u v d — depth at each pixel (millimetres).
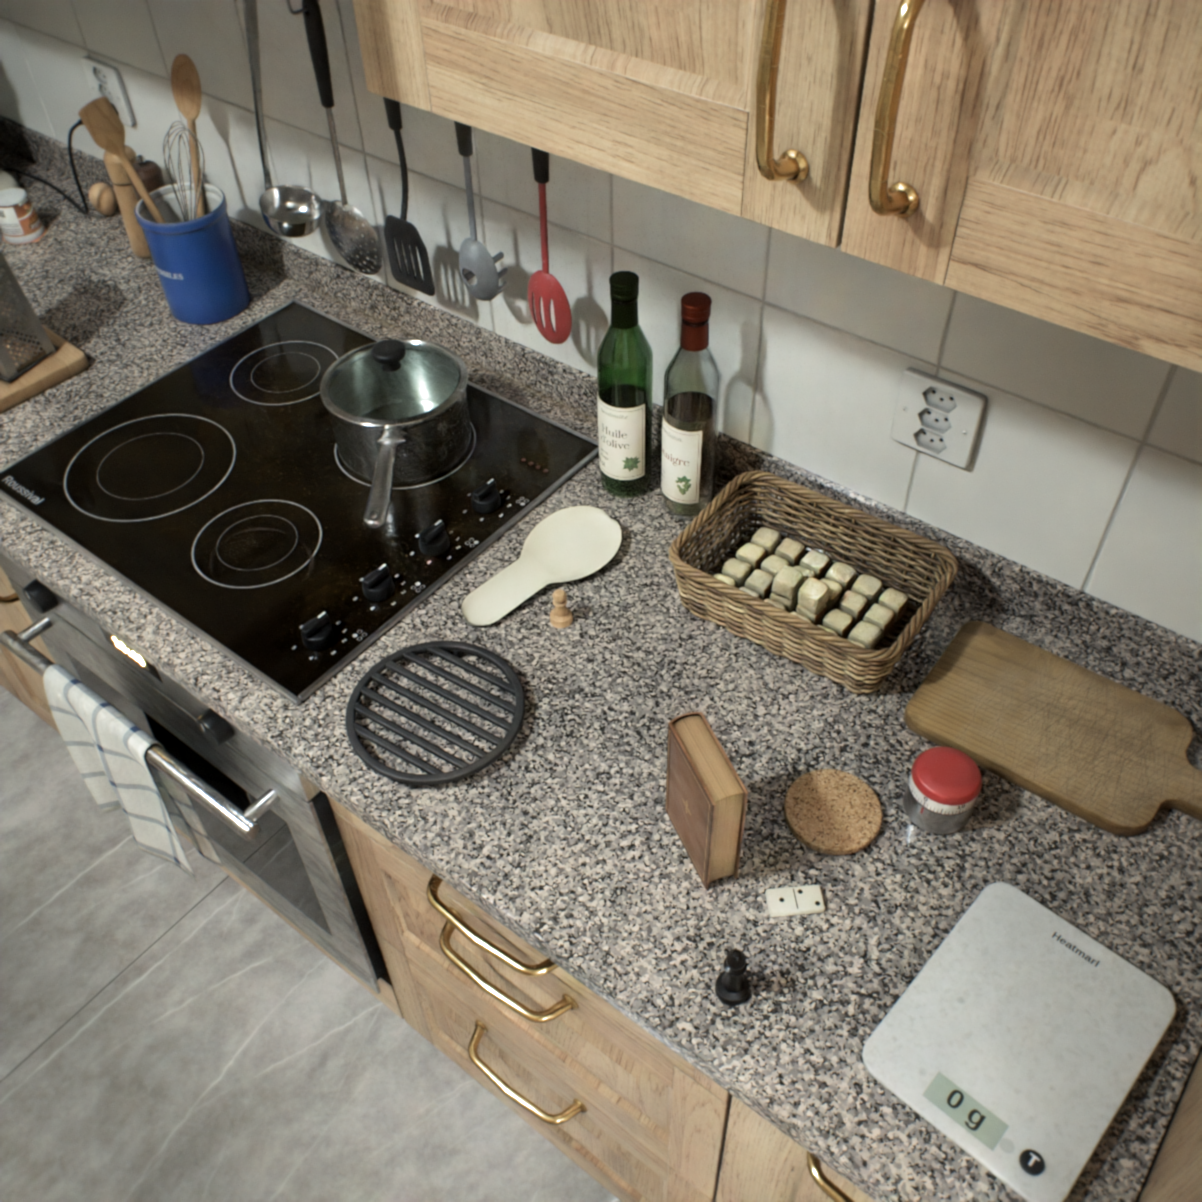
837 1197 908
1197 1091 840
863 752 1118
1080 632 1199
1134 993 925
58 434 1502
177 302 1652
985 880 1019
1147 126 559
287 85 1501
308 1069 1815
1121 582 1142
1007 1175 833
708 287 1253
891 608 1213
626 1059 1181
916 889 1014
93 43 1731
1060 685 1147
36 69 1883
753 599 1150
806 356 1224
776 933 989
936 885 1017
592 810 1080
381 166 1479
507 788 1099
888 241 685
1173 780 1066
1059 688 1144
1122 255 603
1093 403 1046
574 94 769
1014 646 1184
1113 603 1163
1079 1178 847
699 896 1015
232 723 1196
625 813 1077
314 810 1278
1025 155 612
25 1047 1851
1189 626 1123
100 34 1705
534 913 1007
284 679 1193
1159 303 606
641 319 1347
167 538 1348
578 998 1147
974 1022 912
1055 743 1098
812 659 1165
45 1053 1844
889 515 1270
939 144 630
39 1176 1714
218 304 1658
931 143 632
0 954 1965
